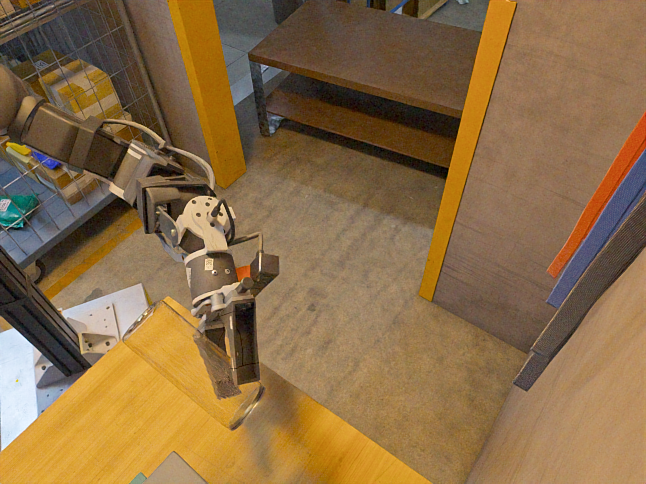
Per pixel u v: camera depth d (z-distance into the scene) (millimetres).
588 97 972
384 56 2044
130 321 1230
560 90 996
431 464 1439
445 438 1484
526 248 1337
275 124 2456
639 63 879
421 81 1921
